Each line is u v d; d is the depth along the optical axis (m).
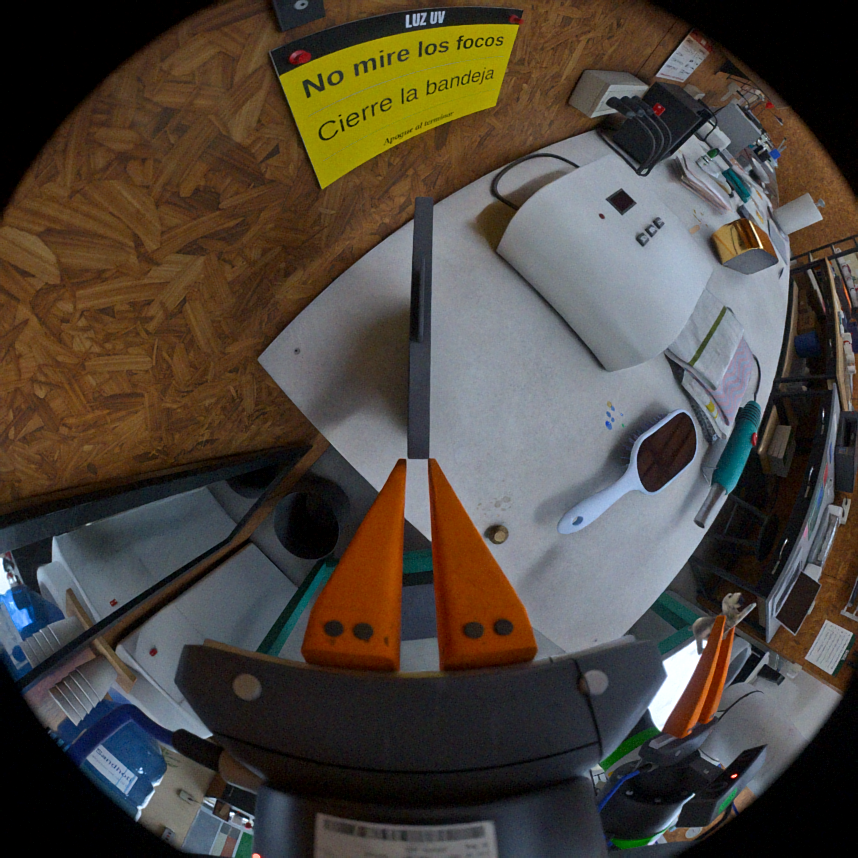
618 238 0.208
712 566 1.014
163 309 0.139
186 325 0.171
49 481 0.093
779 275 0.340
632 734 0.271
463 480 0.310
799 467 1.042
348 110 0.107
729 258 0.288
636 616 0.334
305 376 0.297
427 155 0.207
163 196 0.076
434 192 0.279
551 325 0.309
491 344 0.306
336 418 0.301
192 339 0.188
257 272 0.197
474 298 0.303
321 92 0.082
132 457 0.200
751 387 0.334
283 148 0.110
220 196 0.109
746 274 0.324
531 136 0.260
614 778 0.103
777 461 1.105
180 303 0.150
